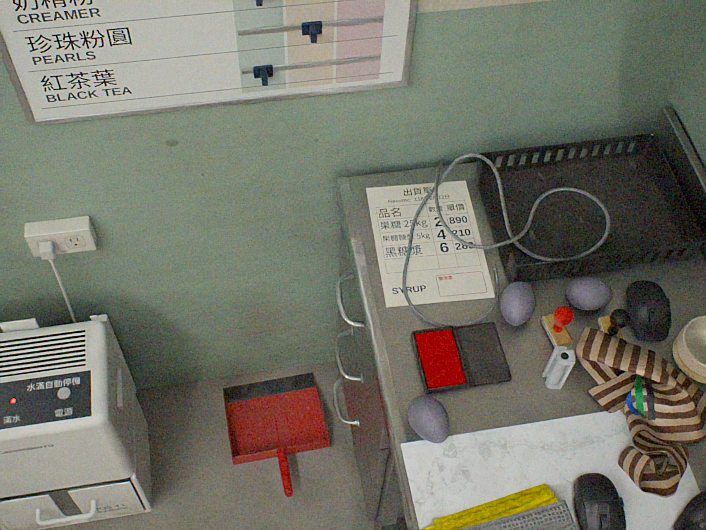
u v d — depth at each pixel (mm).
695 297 1541
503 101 1632
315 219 1835
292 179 1712
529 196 1652
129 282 1906
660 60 1615
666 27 1546
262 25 1365
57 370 1717
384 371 1440
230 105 1515
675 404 1366
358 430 1960
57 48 1331
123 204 1684
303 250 1923
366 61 1461
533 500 1303
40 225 1674
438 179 1654
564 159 1684
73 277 1854
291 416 2293
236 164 1646
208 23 1342
